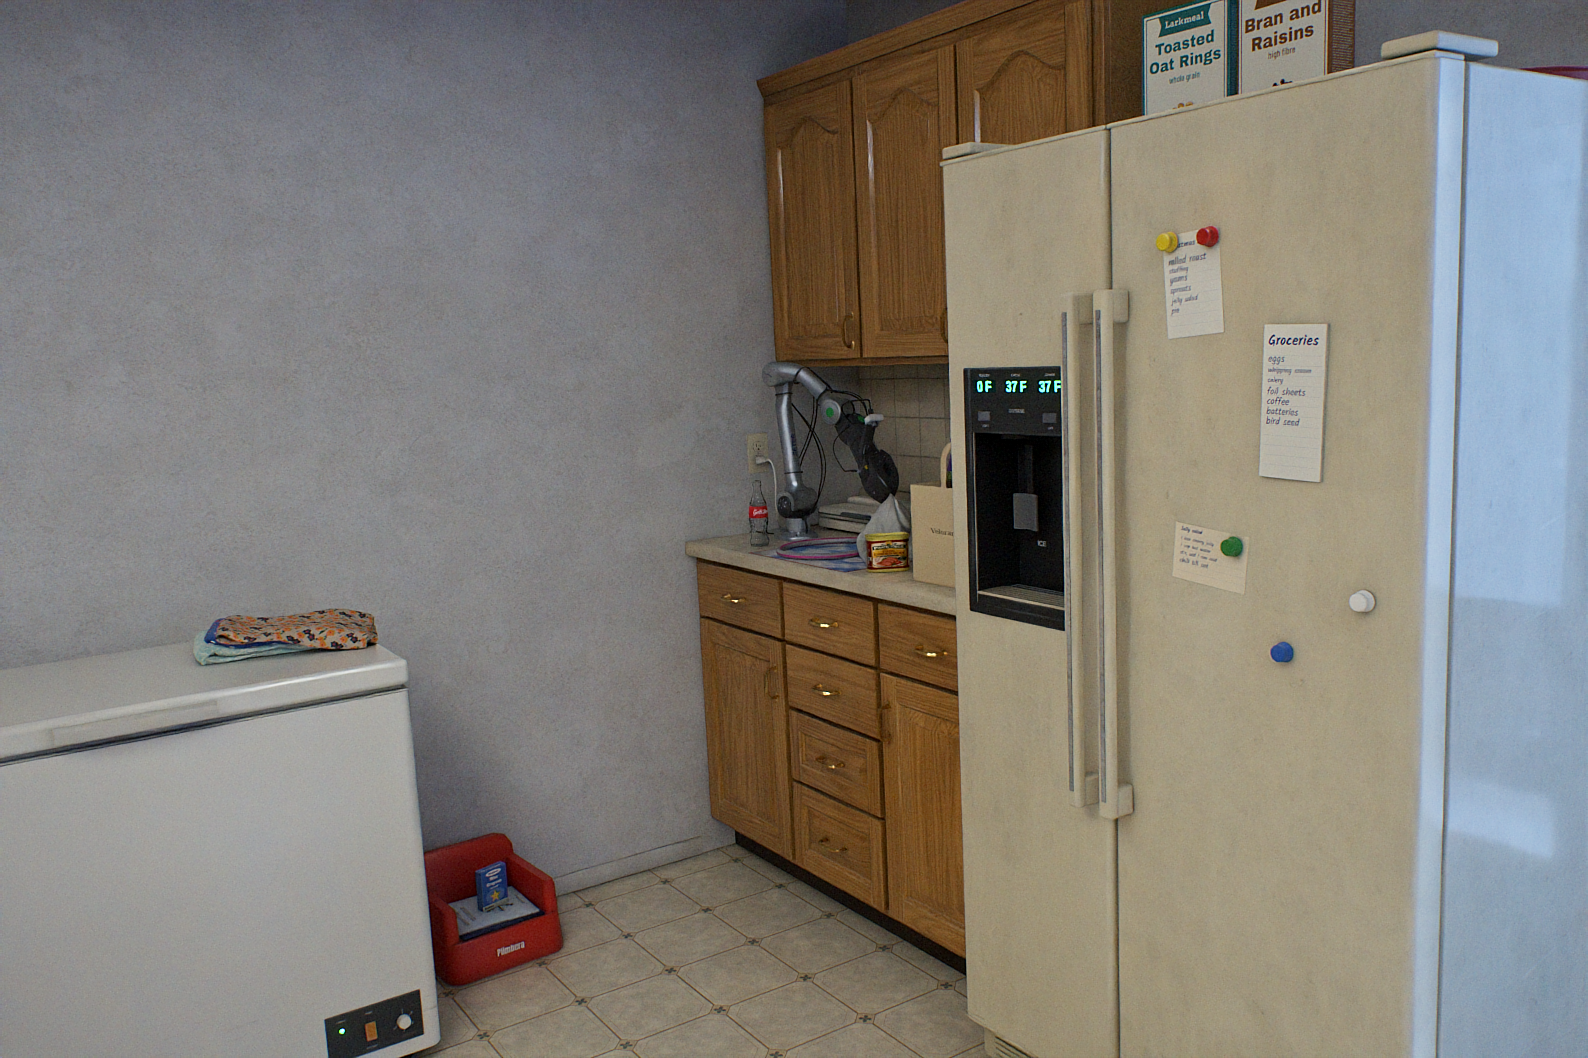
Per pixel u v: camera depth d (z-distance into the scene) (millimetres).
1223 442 1827
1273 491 1768
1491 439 1663
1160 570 1952
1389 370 1605
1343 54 2102
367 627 2695
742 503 3631
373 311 3008
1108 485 1949
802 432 3723
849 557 3121
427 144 3041
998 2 2728
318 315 2939
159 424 2777
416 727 3162
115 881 2262
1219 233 1791
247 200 2832
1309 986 1816
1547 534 1770
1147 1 2577
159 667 2539
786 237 3502
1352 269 1630
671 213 3419
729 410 3578
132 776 2261
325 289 2943
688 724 3601
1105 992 2162
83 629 2733
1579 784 1896
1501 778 1763
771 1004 2801
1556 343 1734
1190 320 1849
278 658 2569
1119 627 2036
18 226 2597
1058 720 2178
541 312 3241
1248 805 1867
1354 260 1626
